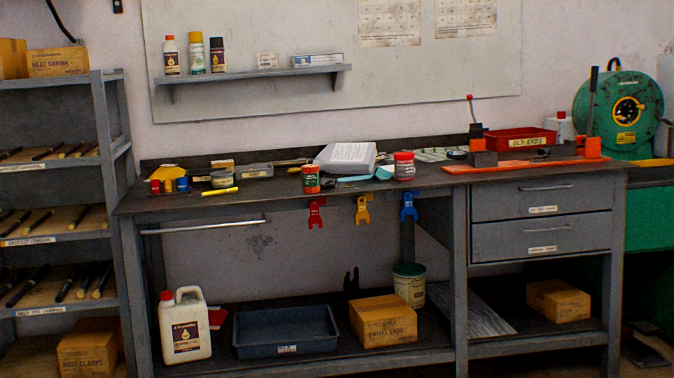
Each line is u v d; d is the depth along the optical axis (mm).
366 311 2281
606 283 2211
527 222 2096
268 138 2666
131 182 2584
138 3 2514
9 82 2024
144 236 2692
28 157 2244
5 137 2531
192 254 2728
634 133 2505
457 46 2656
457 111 2725
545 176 2040
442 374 2425
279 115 2653
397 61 2643
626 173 2116
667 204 2249
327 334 2360
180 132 2625
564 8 2687
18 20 2481
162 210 1937
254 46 2574
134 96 2580
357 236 2787
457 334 2164
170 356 2195
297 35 2583
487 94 2708
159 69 2554
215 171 2235
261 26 2562
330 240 2778
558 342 2214
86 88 2526
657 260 2529
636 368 2368
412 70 2656
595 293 2423
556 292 2374
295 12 2565
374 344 2227
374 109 2688
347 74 2633
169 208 1939
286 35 2578
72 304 2181
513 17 2657
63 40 2512
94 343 2266
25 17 2482
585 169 2065
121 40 2534
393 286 2794
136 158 2627
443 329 2336
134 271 2011
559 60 2728
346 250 2794
